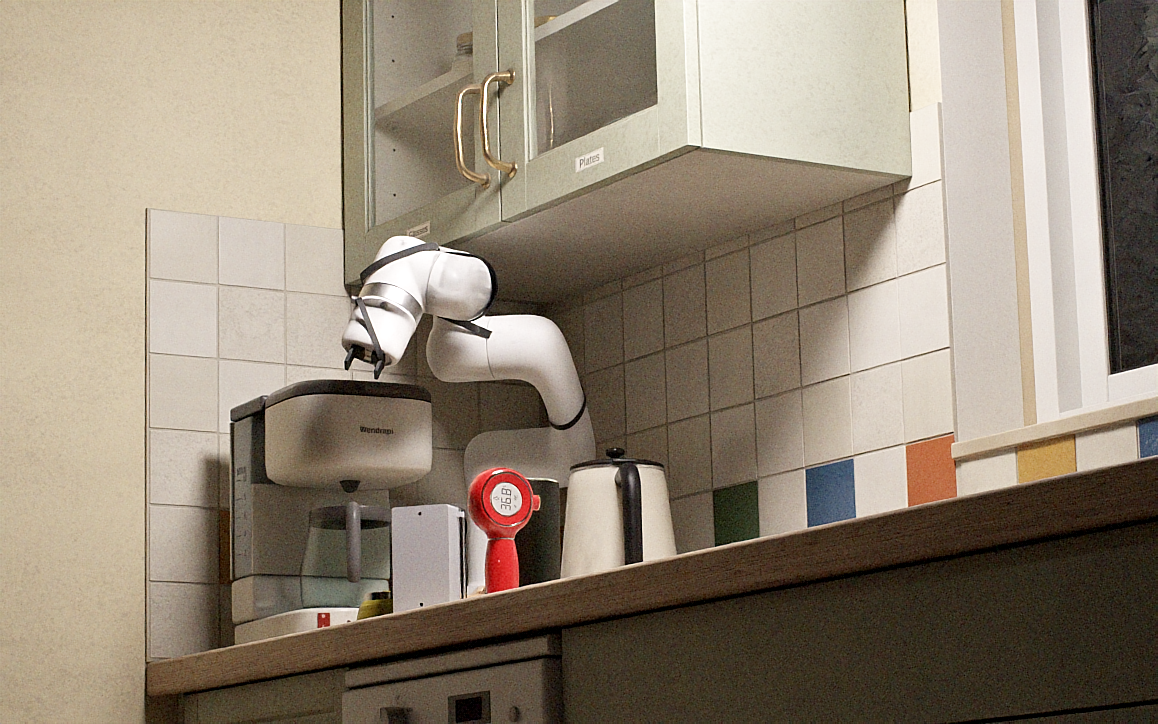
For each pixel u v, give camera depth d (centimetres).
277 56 411.5
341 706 347.5
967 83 357.1
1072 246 356.3
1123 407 321.5
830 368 367.9
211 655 369.0
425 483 411.7
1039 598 245.2
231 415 387.6
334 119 414.6
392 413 371.5
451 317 357.3
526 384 423.2
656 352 401.6
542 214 371.5
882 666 262.2
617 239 386.1
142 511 389.3
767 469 377.6
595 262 399.2
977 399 349.6
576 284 412.7
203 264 399.2
